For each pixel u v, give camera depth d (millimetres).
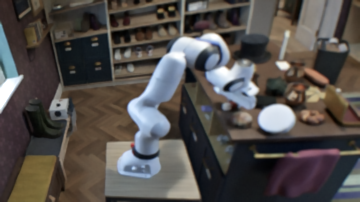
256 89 1114
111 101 3280
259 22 3208
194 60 892
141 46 3395
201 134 1662
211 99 1398
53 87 3504
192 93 1986
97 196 2122
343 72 2360
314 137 978
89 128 2941
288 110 994
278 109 1031
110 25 3200
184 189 1088
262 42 1489
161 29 3036
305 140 1017
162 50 3194
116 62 3367
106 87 3625
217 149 1455
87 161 2504
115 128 2800
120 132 2719
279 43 3247
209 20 2842
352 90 2113
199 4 2633
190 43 913
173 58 907
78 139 2832
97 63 3425
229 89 1107
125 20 3076
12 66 2313
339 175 1059
